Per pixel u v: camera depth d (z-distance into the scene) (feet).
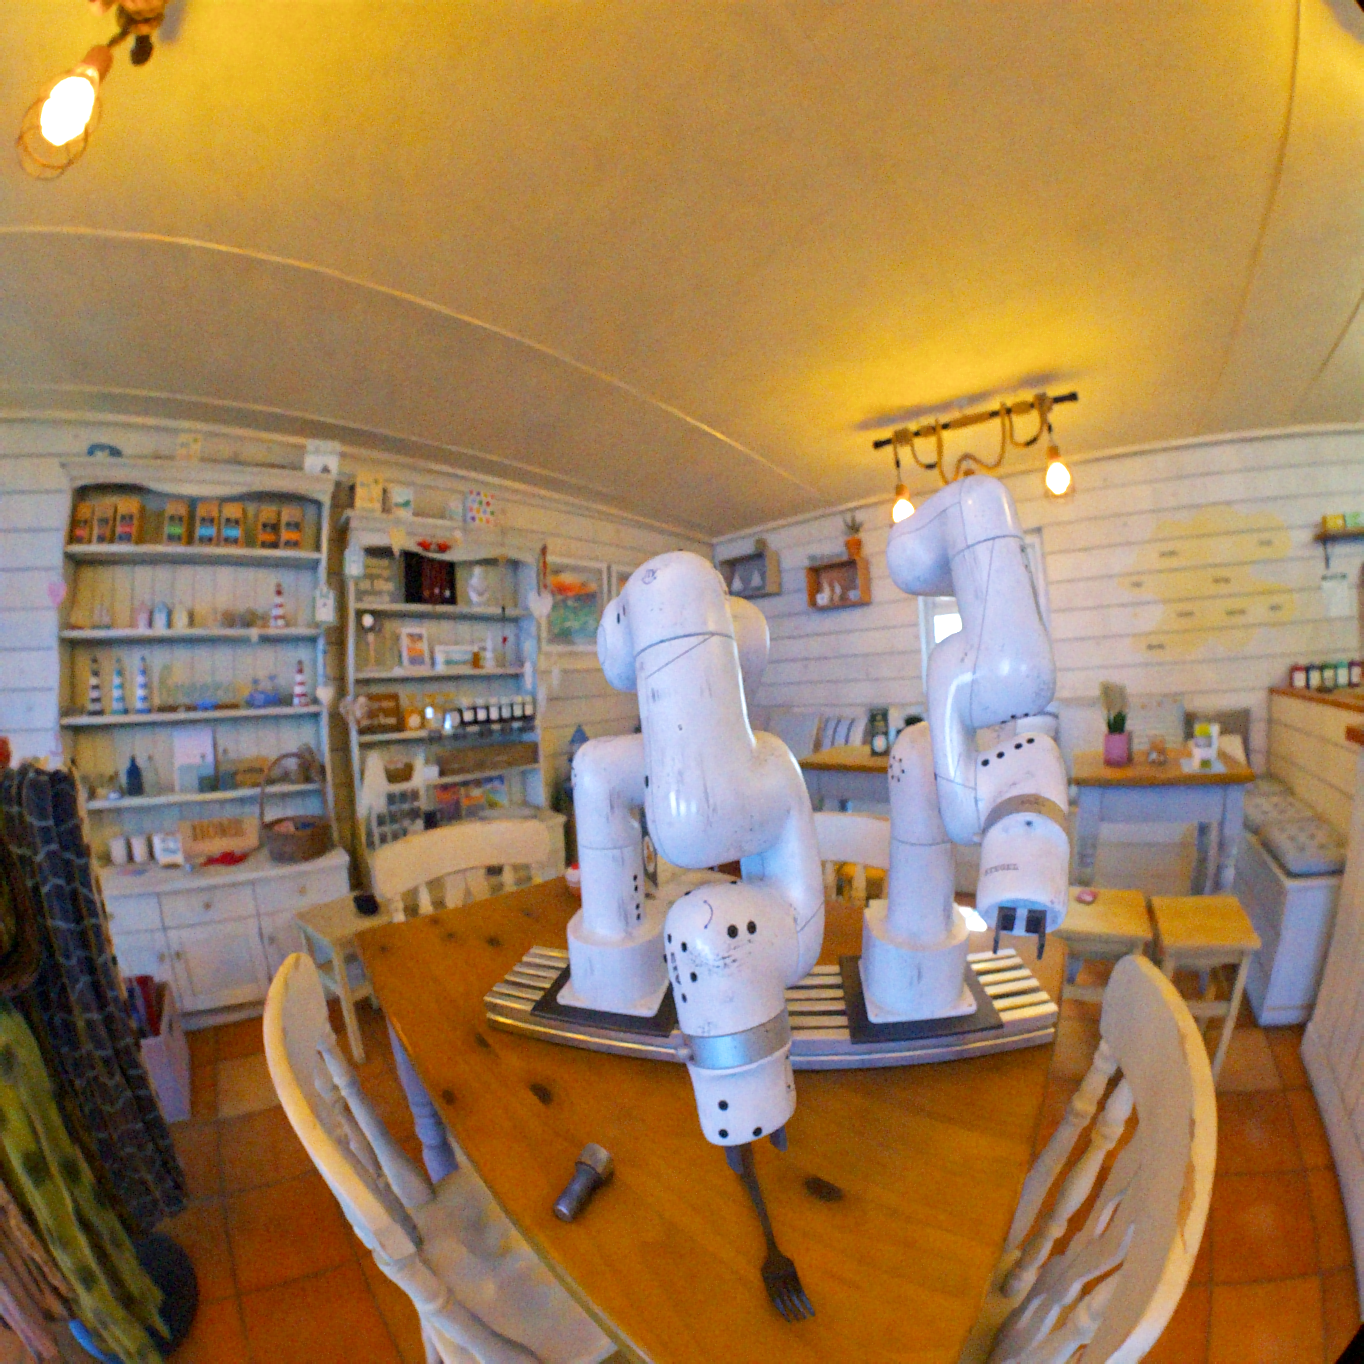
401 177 2.926
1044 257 3.472
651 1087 1.551
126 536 4.254
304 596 6.738
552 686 10.243
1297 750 3.723
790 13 1.891
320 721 6.681
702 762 1.066
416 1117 2.483
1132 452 6.631
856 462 8.983
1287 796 3.636
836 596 11.248
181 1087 2.852
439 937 2.658
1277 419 4.008
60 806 1.446
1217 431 5.156
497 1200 1.084
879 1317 0.628
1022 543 1.250
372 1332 1.626
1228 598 5.443
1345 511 3.242
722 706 1.109
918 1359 0.495
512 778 9.403
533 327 5.195
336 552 7.177
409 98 2.268
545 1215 1.006
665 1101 1.478
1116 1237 0.577
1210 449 5.441
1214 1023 2.819
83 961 1.361
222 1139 2.726
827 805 10.222
